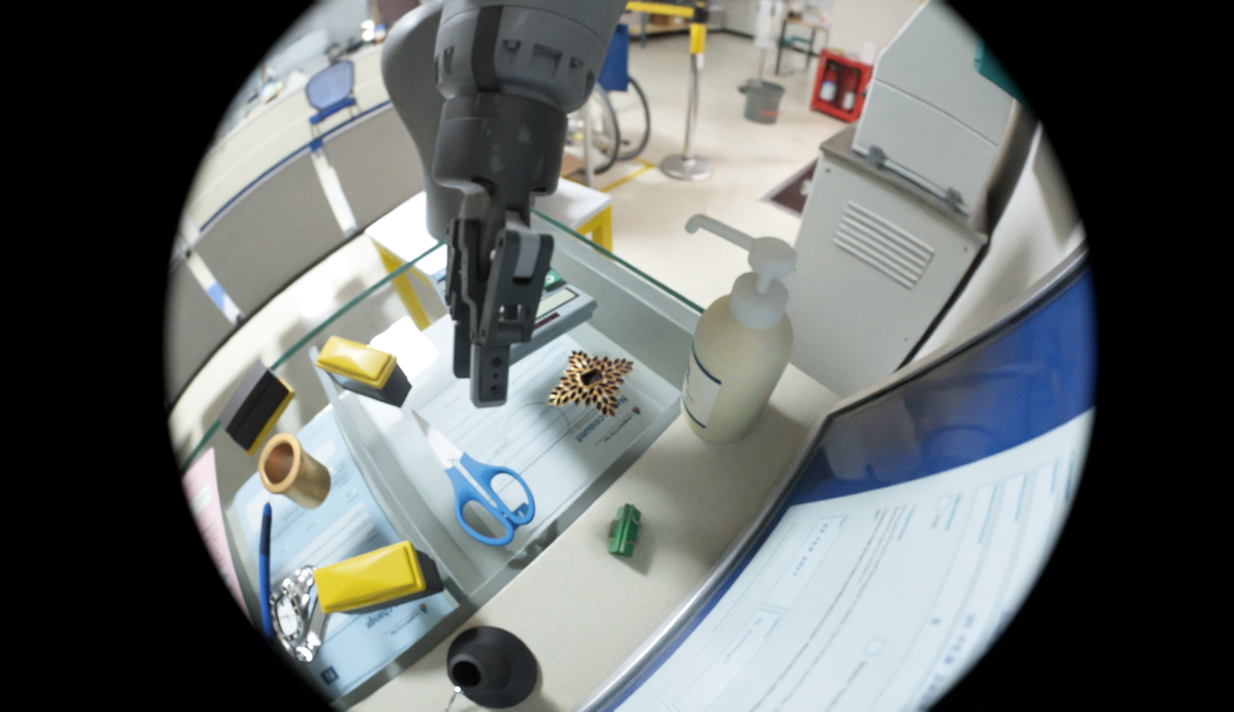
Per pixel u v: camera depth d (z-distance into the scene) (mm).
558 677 194
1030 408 101
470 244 200
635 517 254
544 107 184
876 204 545
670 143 2460
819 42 4777
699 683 142
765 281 200
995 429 116
